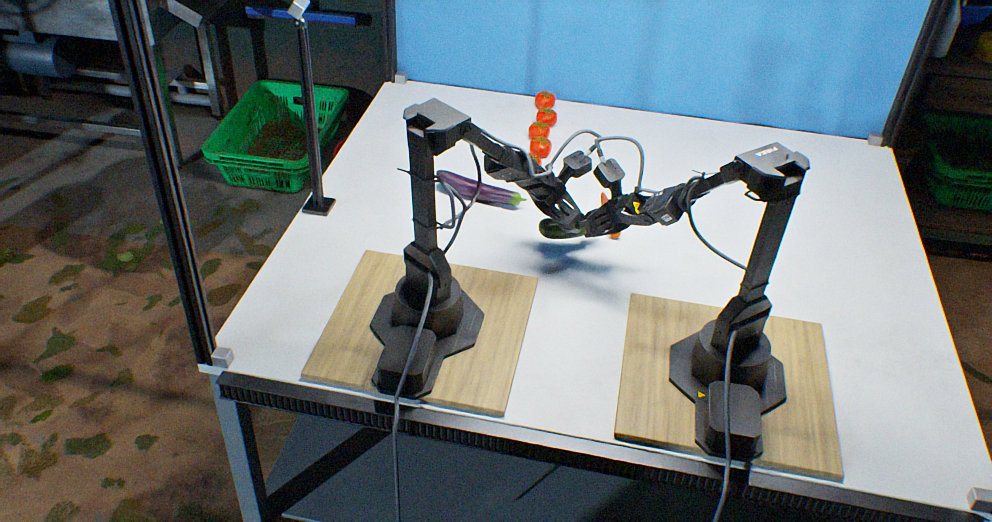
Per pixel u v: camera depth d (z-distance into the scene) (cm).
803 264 183.2
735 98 227.0
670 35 220.4
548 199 169.9
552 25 225.9
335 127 340.9
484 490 196.3
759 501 140.0
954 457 143.2
